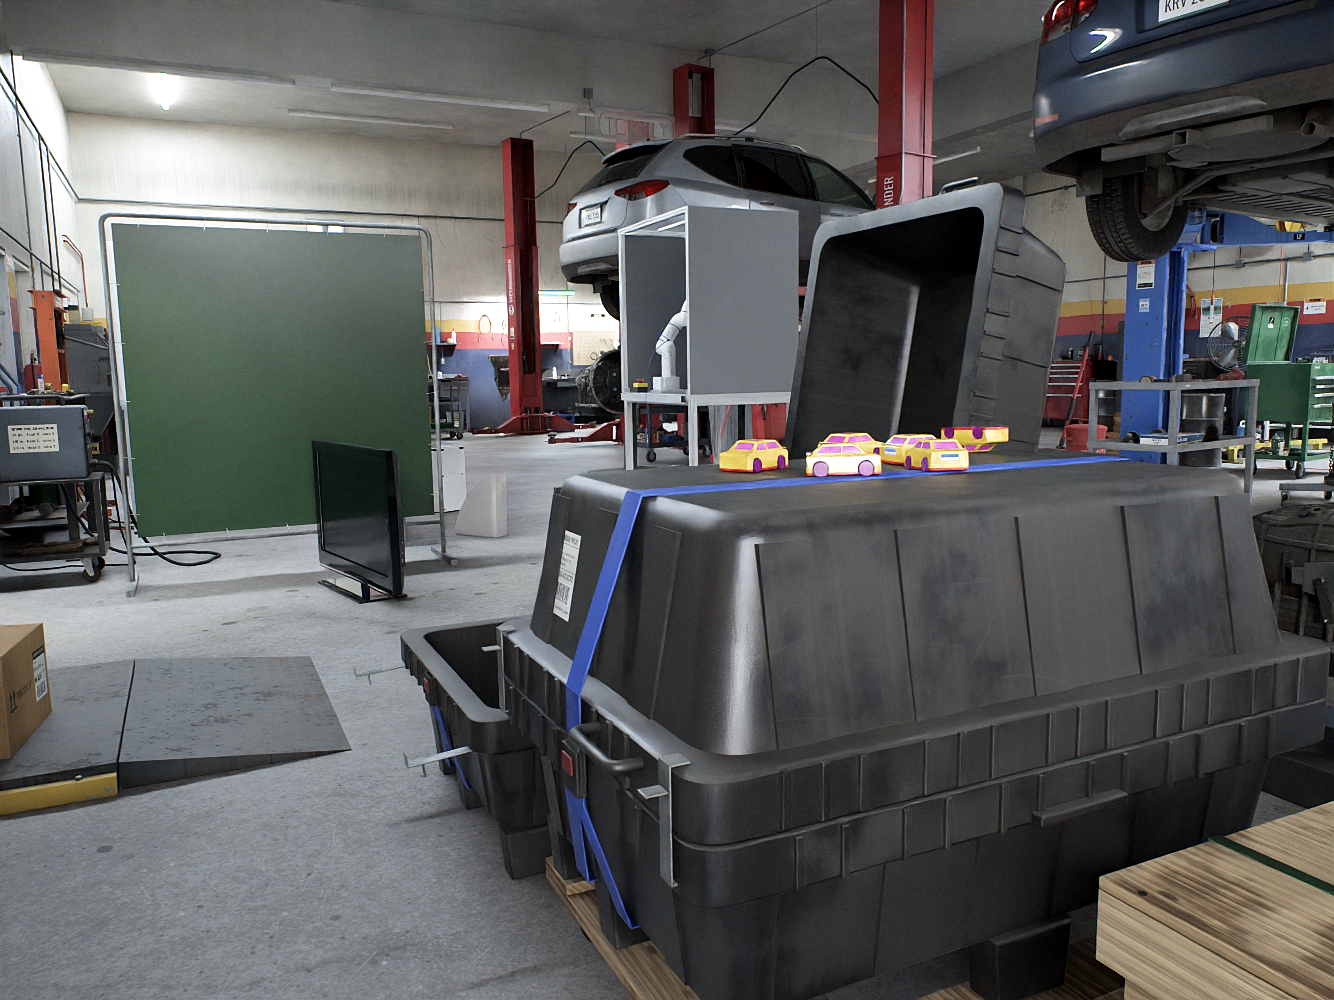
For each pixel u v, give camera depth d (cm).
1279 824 101.1
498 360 1696.8
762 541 111.5
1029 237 237.4
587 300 1827.4
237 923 184.2
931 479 143.9
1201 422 933.7
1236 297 1286.8
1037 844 130.2
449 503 719.7
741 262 542.5
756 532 111.6
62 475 487.7
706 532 114.1
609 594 129.6
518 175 1589.5
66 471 488.3
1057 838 131.7
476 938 178.0
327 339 506.9
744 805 104.1
